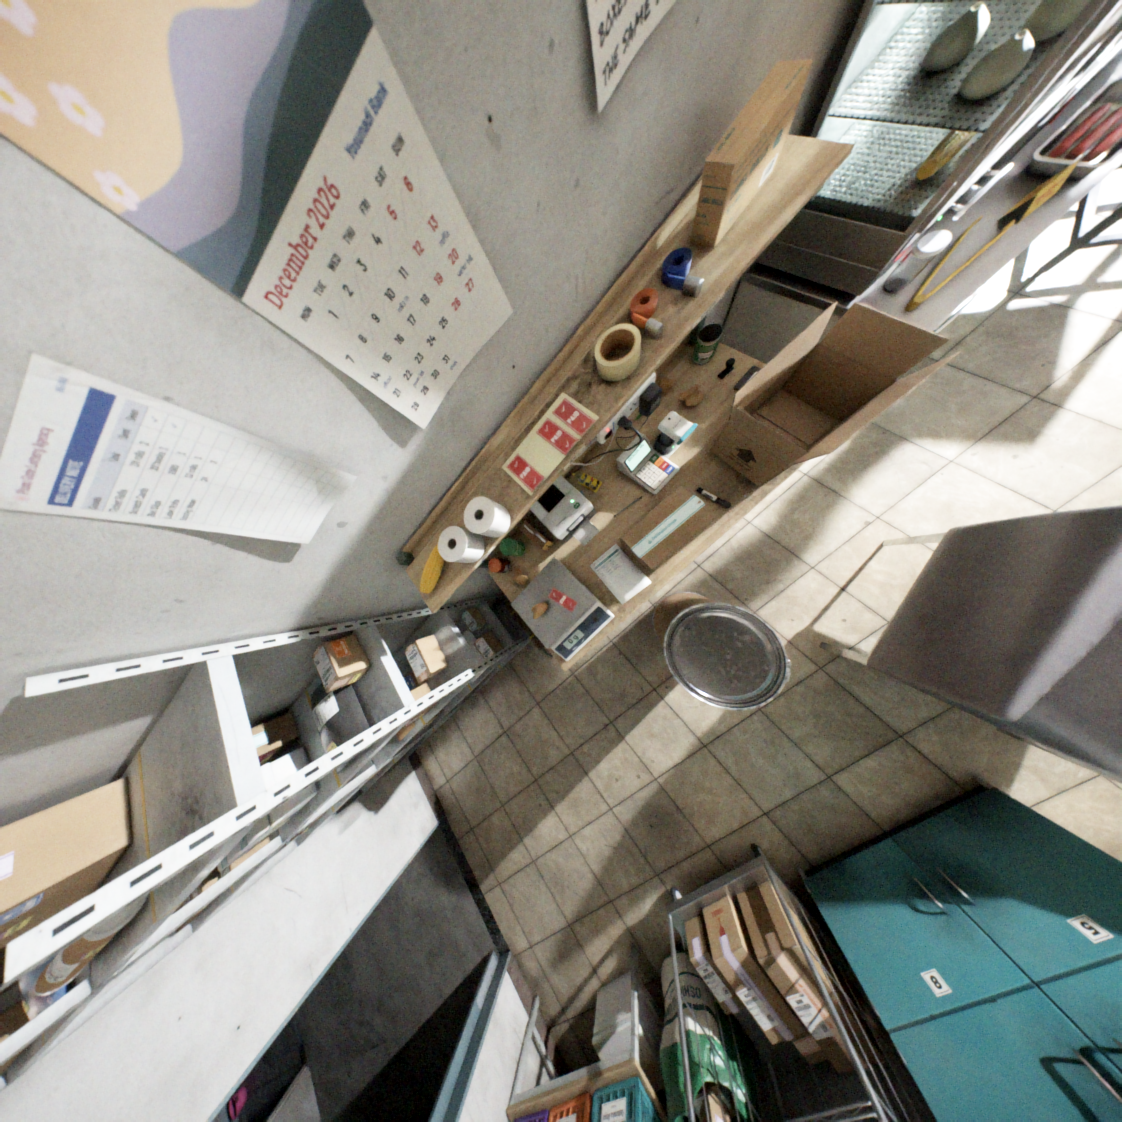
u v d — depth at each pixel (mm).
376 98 258
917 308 719
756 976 1058
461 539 617
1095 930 724
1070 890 787
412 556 780
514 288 469
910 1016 810
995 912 842
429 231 347
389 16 236
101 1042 906
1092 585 645
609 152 416
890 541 1249
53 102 183
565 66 323
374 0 227
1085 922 740
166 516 380
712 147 522
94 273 232
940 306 702
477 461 693
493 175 350
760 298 931
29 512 300
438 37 258
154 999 1002
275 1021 1121
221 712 517
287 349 341
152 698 588
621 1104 1102
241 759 491
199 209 241
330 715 824
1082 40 390
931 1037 766
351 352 384
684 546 918
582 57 327
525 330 541
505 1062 1451
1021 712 663
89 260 227
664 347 554
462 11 256
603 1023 1415
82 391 268
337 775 868
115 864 626
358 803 1798
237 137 230
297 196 268
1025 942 775
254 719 928
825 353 683
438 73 271
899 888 1009
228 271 273
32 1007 648
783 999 1025
